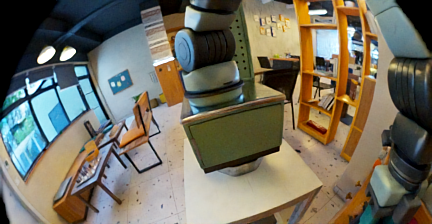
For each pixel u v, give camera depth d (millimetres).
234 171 428
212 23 189
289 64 1905
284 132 1730
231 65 294
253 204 359
